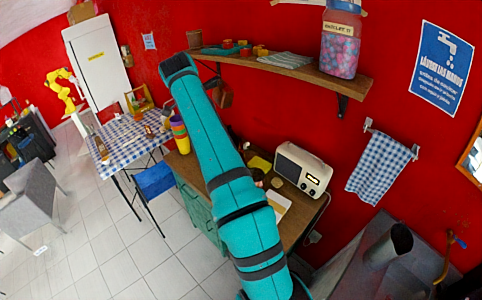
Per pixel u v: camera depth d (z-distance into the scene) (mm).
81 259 1534
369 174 486
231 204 249
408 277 396
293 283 236
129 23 1339
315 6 380
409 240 349
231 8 613
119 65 1880
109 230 1757
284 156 741
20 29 1957
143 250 1567
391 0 188
